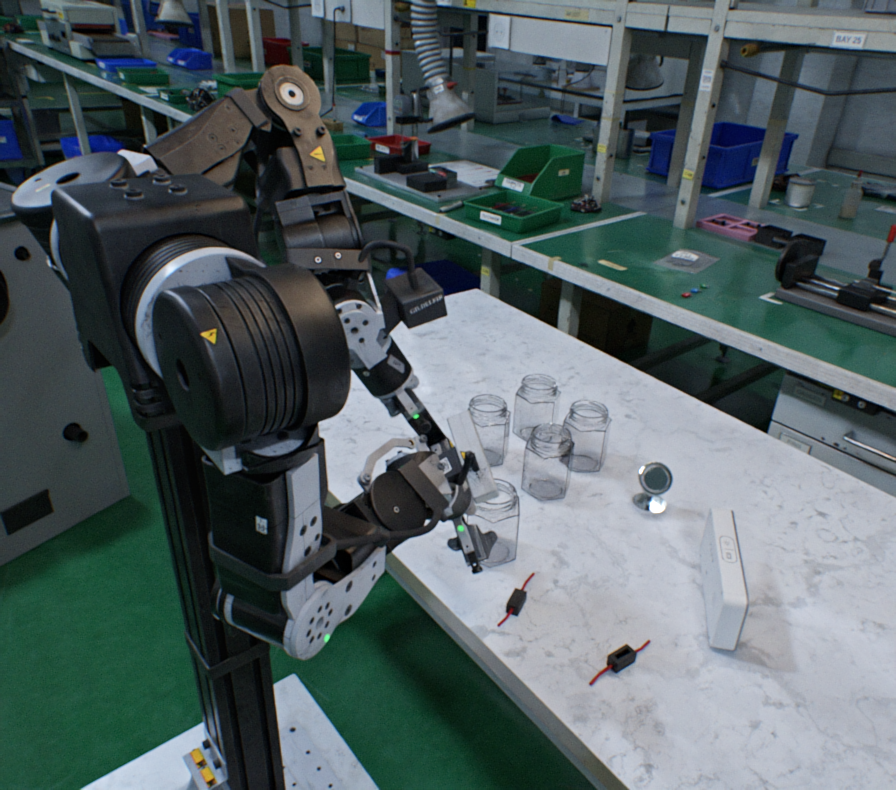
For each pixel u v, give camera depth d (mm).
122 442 2506
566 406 1410
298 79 762
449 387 1452
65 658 1751
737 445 1321
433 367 1521
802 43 1722
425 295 776
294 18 3852
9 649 1769
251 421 453
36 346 1887
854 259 1916
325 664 1761
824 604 996
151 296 484
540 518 1119
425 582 993
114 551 2058
